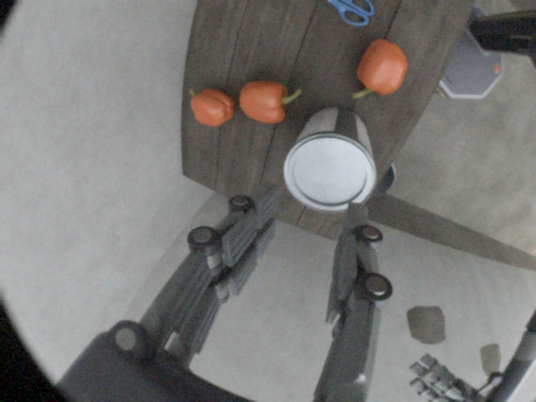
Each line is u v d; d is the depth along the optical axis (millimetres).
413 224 1187
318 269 731
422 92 311
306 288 647
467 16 215
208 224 712
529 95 759
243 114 399
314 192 299
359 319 51
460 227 1372
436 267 920
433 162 1190
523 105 811
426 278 836
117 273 297
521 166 1018
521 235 1350
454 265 970
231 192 527
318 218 514
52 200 120
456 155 1127
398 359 465
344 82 332
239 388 293
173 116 405
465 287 832
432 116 1043
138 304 358
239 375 329
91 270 207
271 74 346
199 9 288
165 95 347
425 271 876
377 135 371
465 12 212
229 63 345
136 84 253
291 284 642
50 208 116
